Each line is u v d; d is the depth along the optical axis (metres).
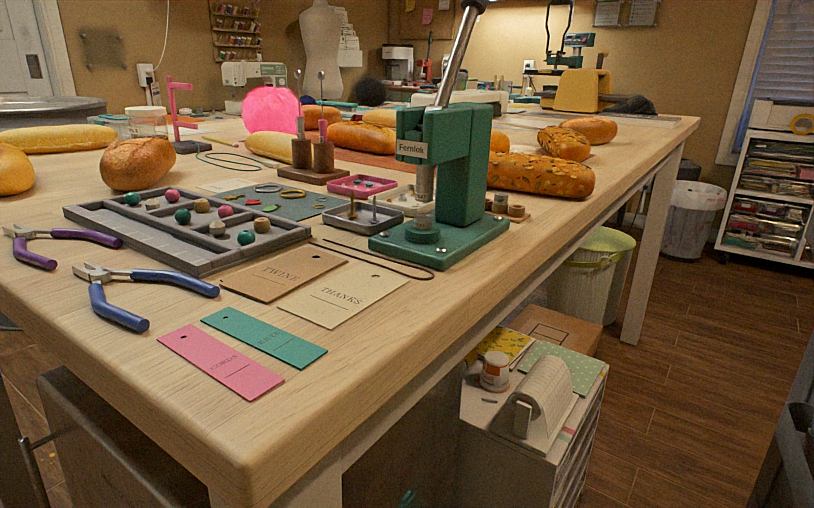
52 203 0.537
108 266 0.383
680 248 2.760
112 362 0.266
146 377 0.254
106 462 0.593
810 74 2.632
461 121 0.400
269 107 0.873
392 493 0.704
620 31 3.068
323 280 0.369
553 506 0.919
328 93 3.190
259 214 0.482
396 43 4.054
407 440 0.704
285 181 0.657
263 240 0.412
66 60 2.228
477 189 0.456
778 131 2.561
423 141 0.373
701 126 2.958
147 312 0.317
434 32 3.814
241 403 0.236
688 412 1.566
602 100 1.631
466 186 0.439
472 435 0.933
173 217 0.489
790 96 2.713
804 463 0.452
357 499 0.622
